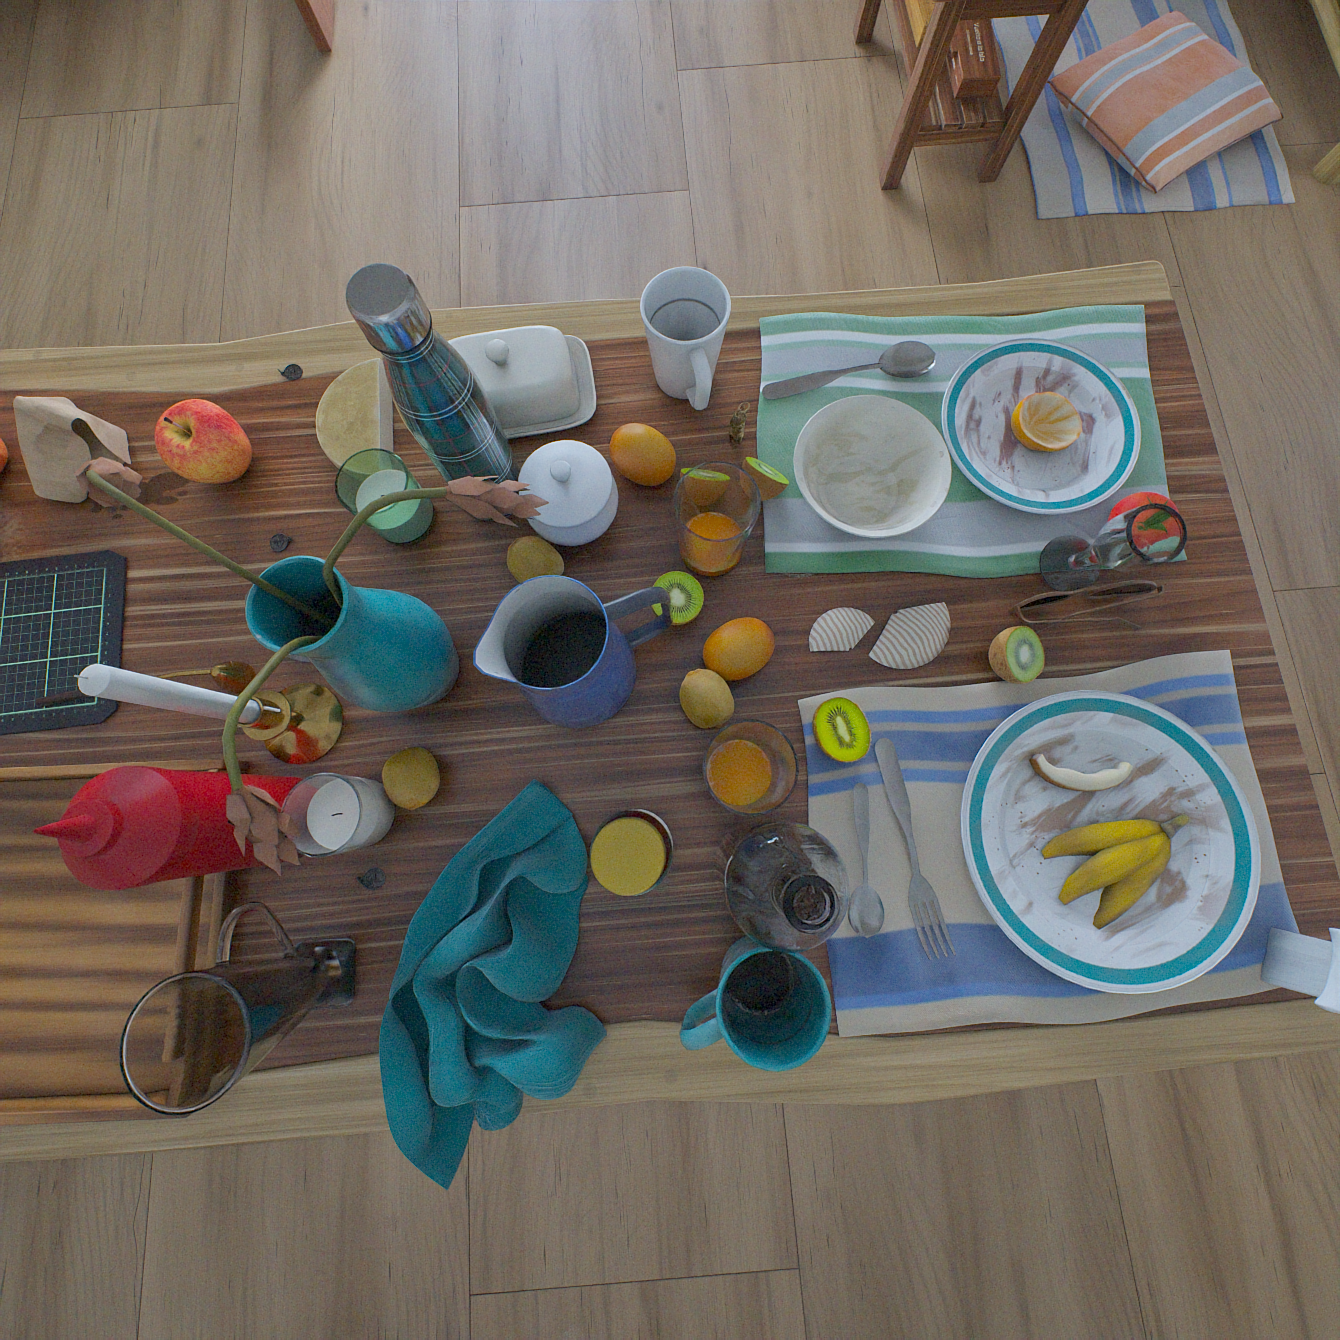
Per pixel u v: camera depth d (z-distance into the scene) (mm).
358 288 404
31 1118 512
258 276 1612
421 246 1625
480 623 632
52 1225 1180
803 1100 541
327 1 1745
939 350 687
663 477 631
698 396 610
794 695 613
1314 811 585
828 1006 463
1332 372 1519
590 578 641
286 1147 1202
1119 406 649
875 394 678
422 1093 503
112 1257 1168
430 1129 515
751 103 1708
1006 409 666
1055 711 584
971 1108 1202
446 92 1729
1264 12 1753
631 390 685
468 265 1611
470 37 1768
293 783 567
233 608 639
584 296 1588
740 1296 1144
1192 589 631
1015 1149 1187
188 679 624
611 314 705
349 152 1690
